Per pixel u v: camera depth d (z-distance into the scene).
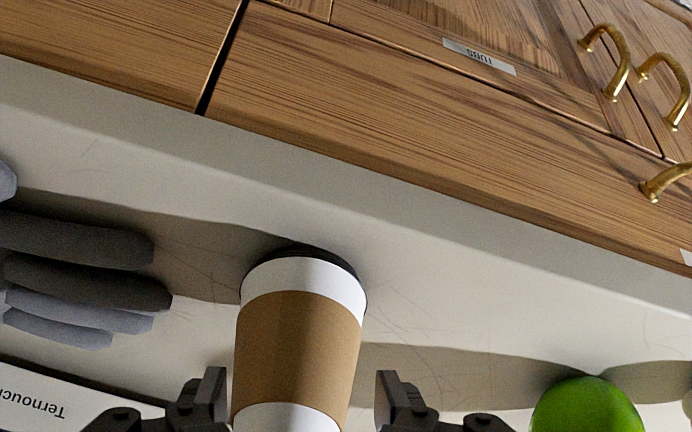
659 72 0.694
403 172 0.352
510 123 0.440
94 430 0.157
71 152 0.276
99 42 0.331
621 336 0.361
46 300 0.327
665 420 0.442
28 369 0.427
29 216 0.293
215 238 0.313
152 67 0.333
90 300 0.324
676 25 0.899
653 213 0.436
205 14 0.390
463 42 0.506
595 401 0.358
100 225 0.310
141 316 0.346
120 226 0.310
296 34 0.413
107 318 0.340
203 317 0.362
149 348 0.391
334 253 0.316
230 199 0.293
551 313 0.345
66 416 0.386
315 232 0.306
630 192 0.443
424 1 0.540
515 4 0.632
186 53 0.353
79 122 0.269
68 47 0.318
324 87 0.381
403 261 0.318
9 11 0.321
